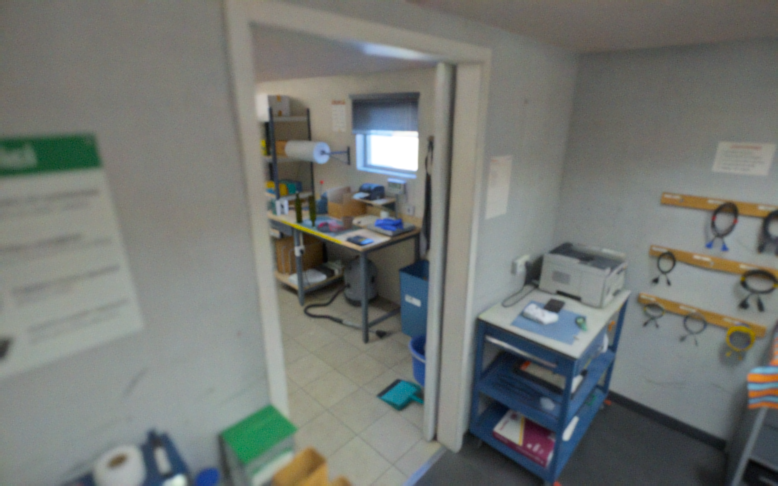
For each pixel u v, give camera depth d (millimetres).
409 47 1246
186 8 786
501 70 1692
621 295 2239
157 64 771
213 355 999
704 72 1927
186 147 843
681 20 1438
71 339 766
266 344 1098
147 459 869
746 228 1951
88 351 794
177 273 888
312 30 986
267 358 1111
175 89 804
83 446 827
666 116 2072
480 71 1582
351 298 3834
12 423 731
